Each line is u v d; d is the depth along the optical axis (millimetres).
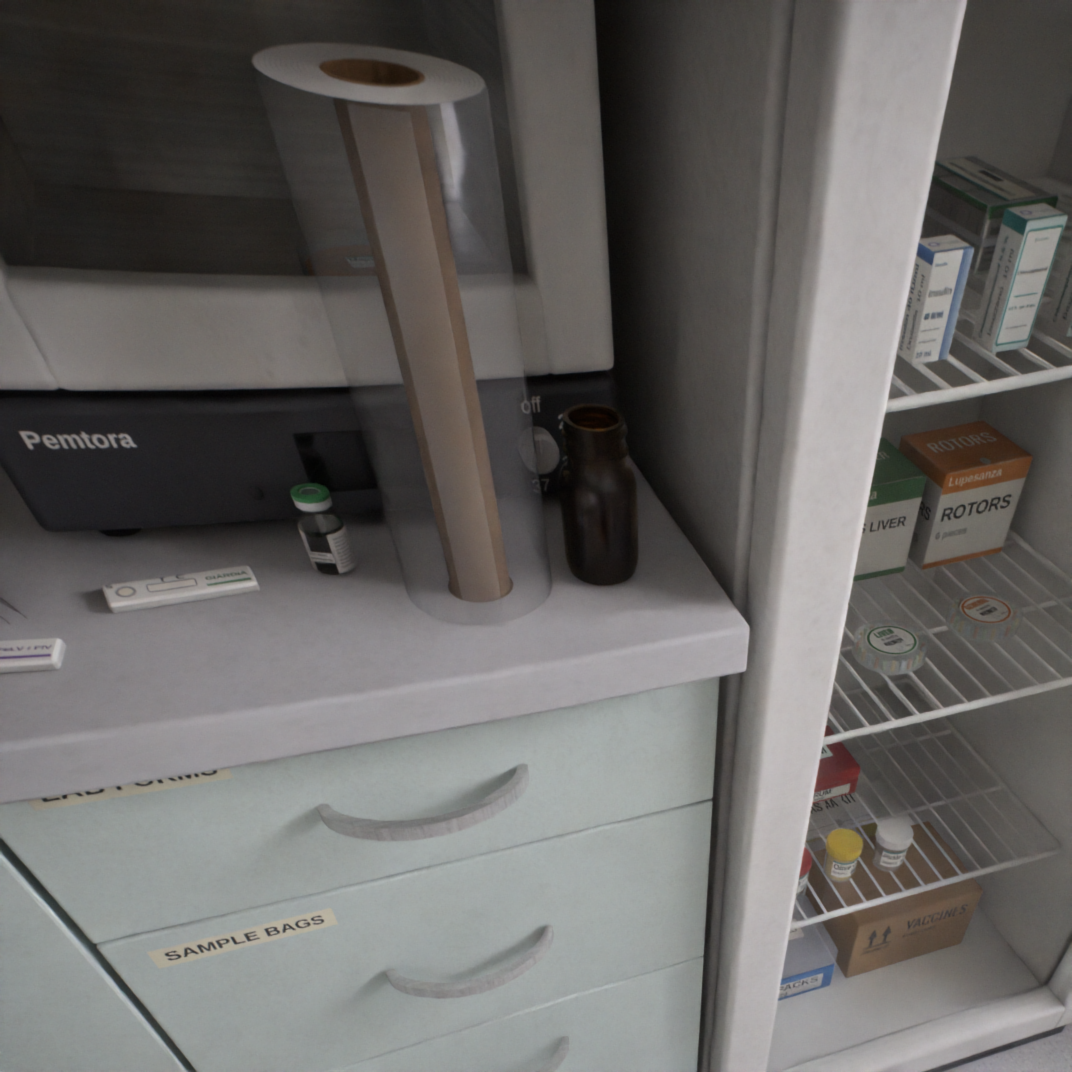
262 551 581
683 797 699
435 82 409
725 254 514
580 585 578
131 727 464
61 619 520
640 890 763
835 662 618
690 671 561
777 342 479
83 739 460
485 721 532
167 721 469
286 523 605
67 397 517
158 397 528
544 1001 828
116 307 494
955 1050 1222
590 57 493
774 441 506
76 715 468
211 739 481
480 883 683
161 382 518
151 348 508
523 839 666
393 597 556
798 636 588
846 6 383
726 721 699
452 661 516
